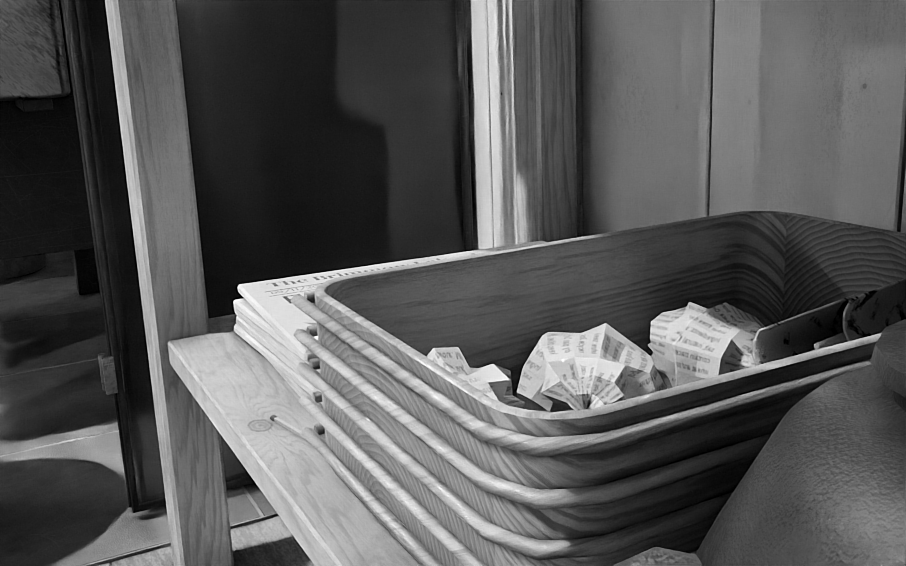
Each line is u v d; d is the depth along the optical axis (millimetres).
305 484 491
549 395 500
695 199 784
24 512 934
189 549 785
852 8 622
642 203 847
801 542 231
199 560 791
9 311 1672
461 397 342
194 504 779
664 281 612
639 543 333
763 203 717
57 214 1179
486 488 328
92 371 1338
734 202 744
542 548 319
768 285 641
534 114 865
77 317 1615
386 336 402
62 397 1242
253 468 536
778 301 639
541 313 572
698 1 748
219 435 779
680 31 771
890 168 614
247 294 710
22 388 1282
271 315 649
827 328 548
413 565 411
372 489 443
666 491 334
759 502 256
